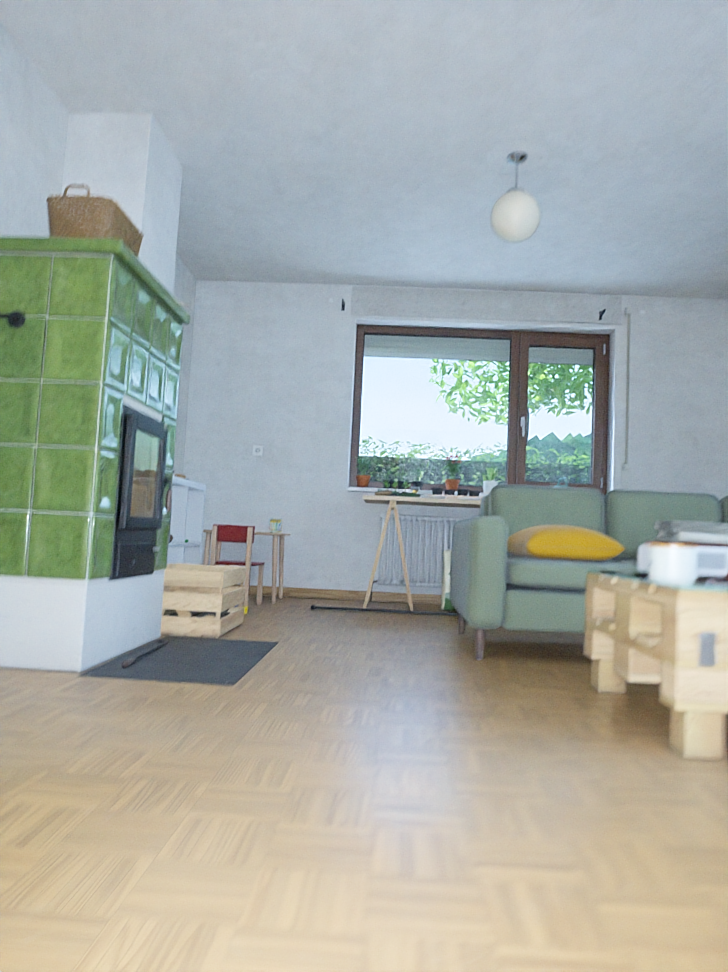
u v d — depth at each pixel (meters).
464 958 0.812
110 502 2.435
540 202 3.931
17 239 2.345
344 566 5.239
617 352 5.282
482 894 0.965
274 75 2.930
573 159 3.468
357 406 5.466
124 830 1.112
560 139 3.300
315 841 1.110
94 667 2.357
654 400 5.246
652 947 0.848
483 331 5.474
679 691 1.651
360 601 5.165
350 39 2.691
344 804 1.270
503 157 3.484
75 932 0.824
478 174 3.662
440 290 5.358
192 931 0.841
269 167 3.691
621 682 2.342
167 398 3.005
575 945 0.848
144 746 1.544
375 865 1.037
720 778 1.500
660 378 5.256
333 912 0.901
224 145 3.494
